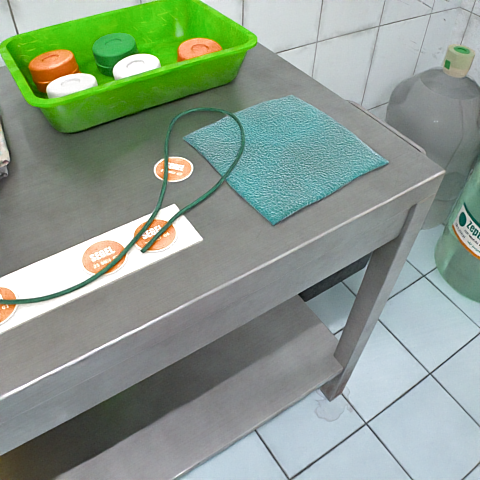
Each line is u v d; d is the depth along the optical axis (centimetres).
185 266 39.6
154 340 37.6
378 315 71.1
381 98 124.6
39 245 40.9
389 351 102.4
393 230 53.1
